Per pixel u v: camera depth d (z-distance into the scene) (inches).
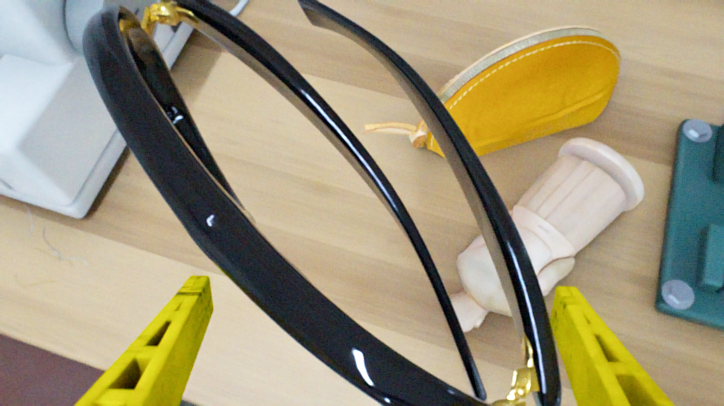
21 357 28.13
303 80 5.74
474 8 22.93
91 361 17.65
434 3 23.11
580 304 4.80
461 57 21.94
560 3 22.87
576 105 19.30
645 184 19.45
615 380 3.99
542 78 17.76
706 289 17.15
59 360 28.00
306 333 4.34
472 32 22.43
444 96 17.96
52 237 19.42
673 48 21.75
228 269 4.59
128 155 20.66
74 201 18.66
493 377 17.02
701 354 17.09
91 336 17.96
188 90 21.76
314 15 7.12
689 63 21.44
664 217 18.93
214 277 18.62
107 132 19.07
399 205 5.58
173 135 4.94
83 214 19.12
